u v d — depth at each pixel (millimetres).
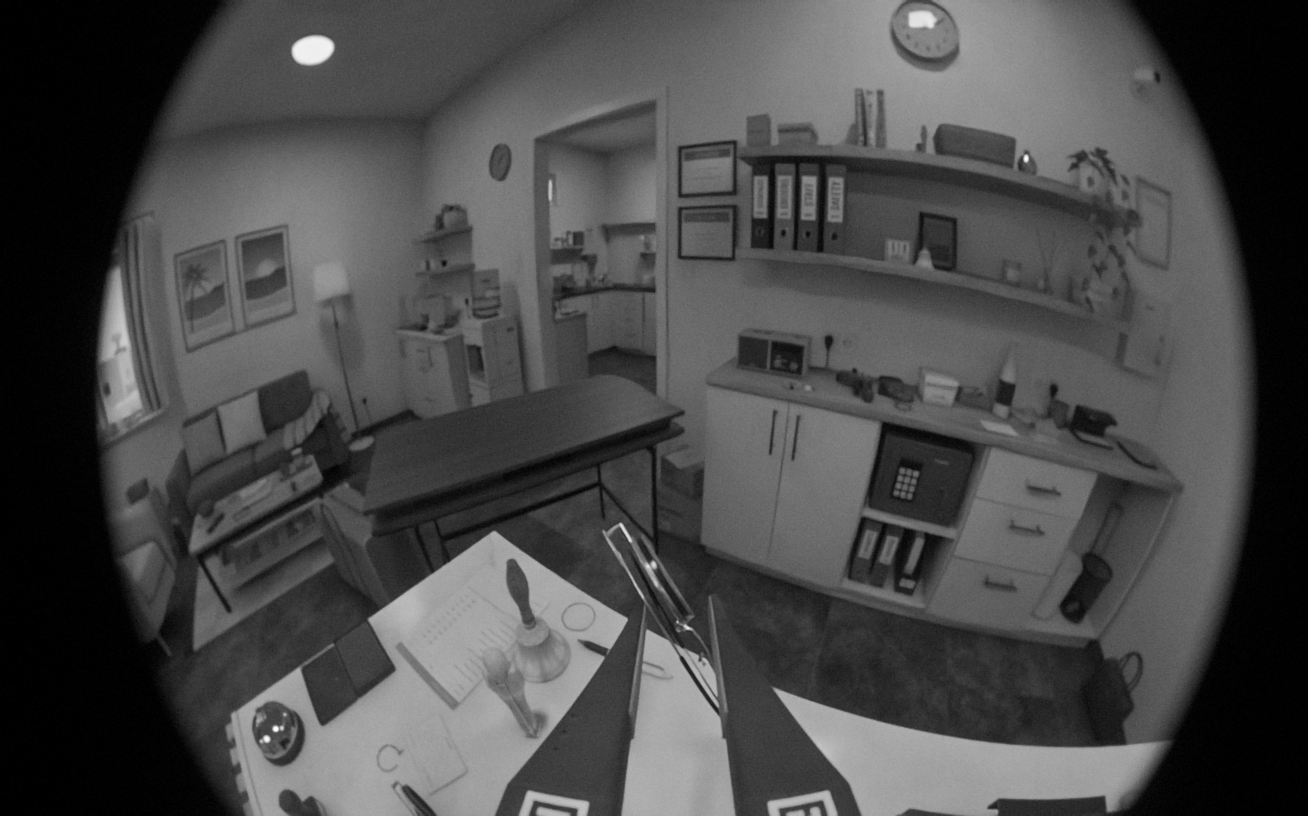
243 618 879
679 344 1978
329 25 878
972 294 1184
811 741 88
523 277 2469
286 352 2061
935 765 244
